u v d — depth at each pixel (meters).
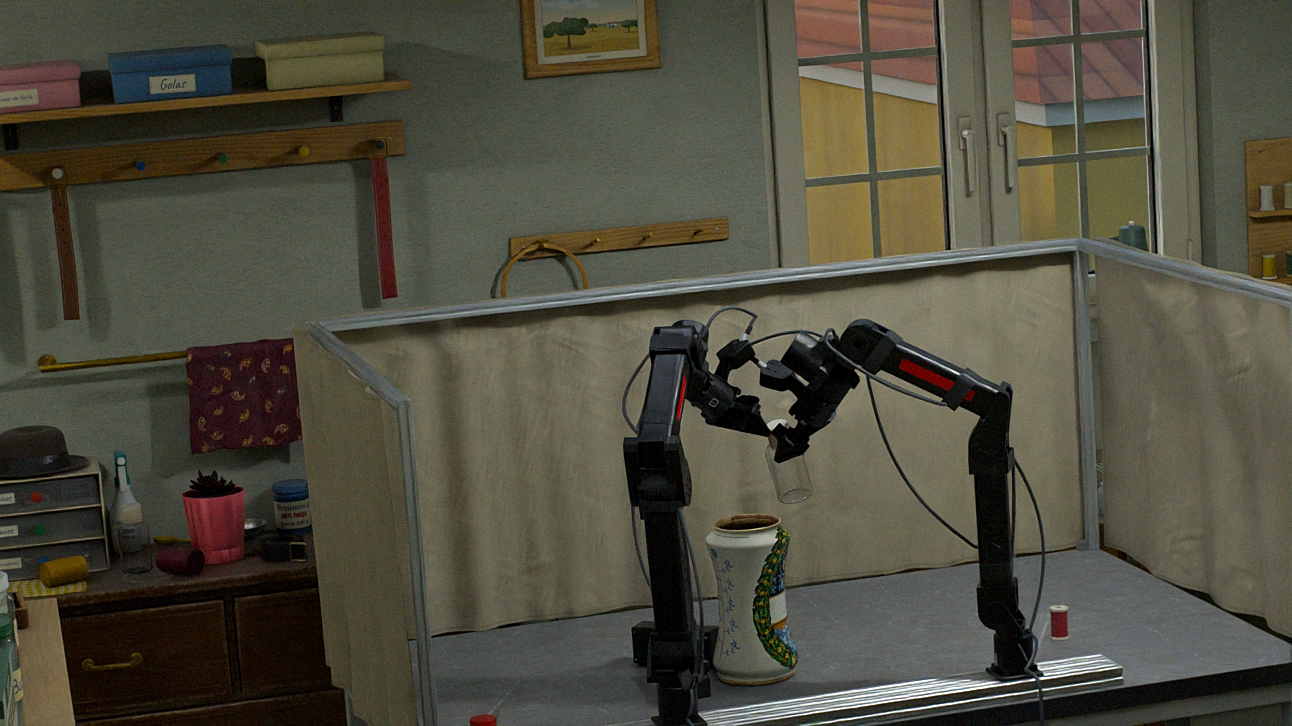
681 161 6.017
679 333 4.471
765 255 6.089
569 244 5.973
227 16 5.762
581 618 5.213
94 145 5.740
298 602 5.582
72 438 5.816
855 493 5.349
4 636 2.710
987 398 4.483
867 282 5.291
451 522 5.154
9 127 5.599
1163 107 6.299
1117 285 5.313
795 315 5.269
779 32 6.078
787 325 5.268
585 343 5.163
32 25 5.679
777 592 4.720
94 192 5.754
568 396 5.168
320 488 4.846
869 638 4.952
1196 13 6.295
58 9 5.685
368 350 5.070
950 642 4.894
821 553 5.350
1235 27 6.252
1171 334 5.087
